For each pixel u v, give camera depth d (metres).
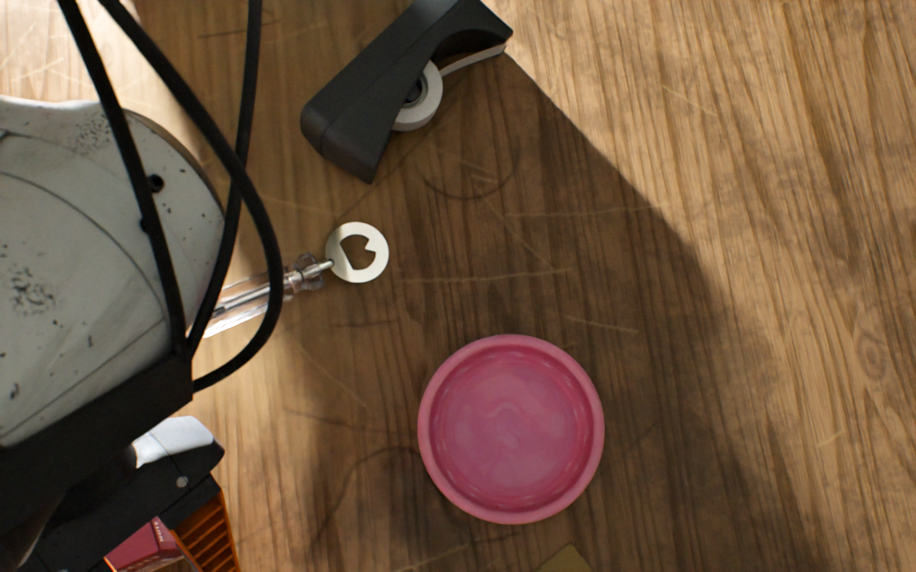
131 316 0.309
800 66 0.735
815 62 0.736
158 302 0.320
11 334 0.275
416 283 0.698
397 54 0.680
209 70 0.742
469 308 0.693
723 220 0.706
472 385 0.670
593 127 0.726
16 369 0.273
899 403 0.672
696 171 0.716
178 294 0.318
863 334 0.684
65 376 0.286
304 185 0.718
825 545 0.649
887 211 0.706
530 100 0.732
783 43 0.740
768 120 0.725
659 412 0.673
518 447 0.660
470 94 0.734
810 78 0.733
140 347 0.315
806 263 0.697
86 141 0.320
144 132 0.333
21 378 0.274
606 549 0.651
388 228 0.709
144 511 0.469
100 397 0.299
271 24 0.751
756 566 0.647
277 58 0.744
